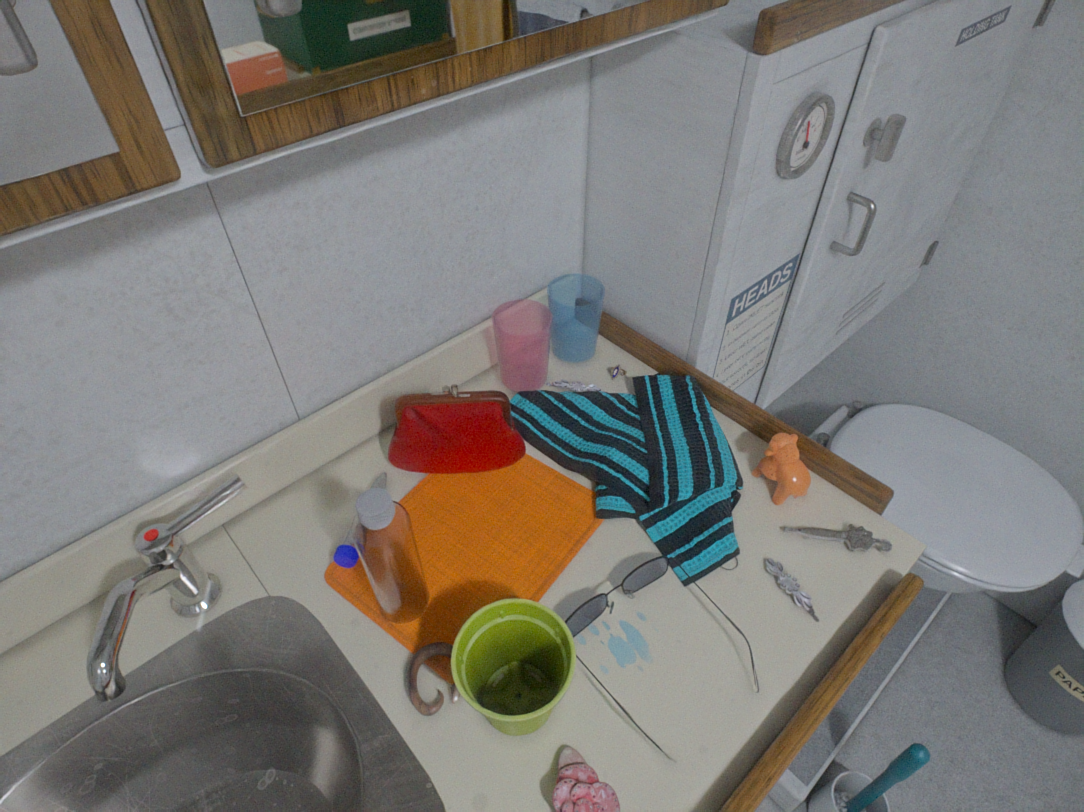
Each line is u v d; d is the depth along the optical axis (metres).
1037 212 1.106
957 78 0.864
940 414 1.309
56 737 0.533
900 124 0.731
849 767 1.290
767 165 0.673
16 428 0.505
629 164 0.740
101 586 0.618
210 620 0.606
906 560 0.644
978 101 0.974
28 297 0.465
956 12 0.751
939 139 0.944
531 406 0.785
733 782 0.507
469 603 0.613
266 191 0.541
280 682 0.582
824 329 1.048
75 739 0.535
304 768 0.629
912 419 1.297
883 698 1.383
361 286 0.658
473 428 0.678
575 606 0.613
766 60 0.573
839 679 0.535
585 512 0.685
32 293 0.465
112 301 0.504
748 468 0.728
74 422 0.533
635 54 0.662
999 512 1.135
